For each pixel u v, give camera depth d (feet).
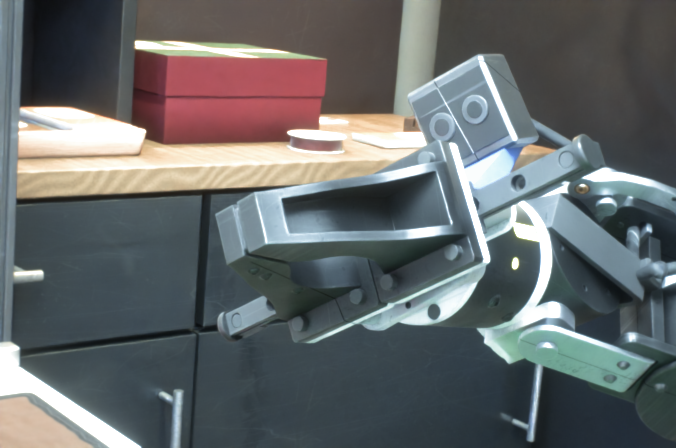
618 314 6.296
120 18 5.157
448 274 1.497
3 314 3.687
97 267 4.744
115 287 4.807
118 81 5.196
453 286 1.576
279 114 5.665
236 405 5.263
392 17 6.994
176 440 4.947
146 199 4.814
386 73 7.046
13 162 3.608
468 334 6.015
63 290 4.677
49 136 4.749
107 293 4.791
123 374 4.903
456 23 7.063
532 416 6.212
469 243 1.475
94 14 5.321
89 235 4.698
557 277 1.800
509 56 6.769
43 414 3.321
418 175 1.484
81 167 4.646
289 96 5.679
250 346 5.248
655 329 1.861
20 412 3.321
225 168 4.991
